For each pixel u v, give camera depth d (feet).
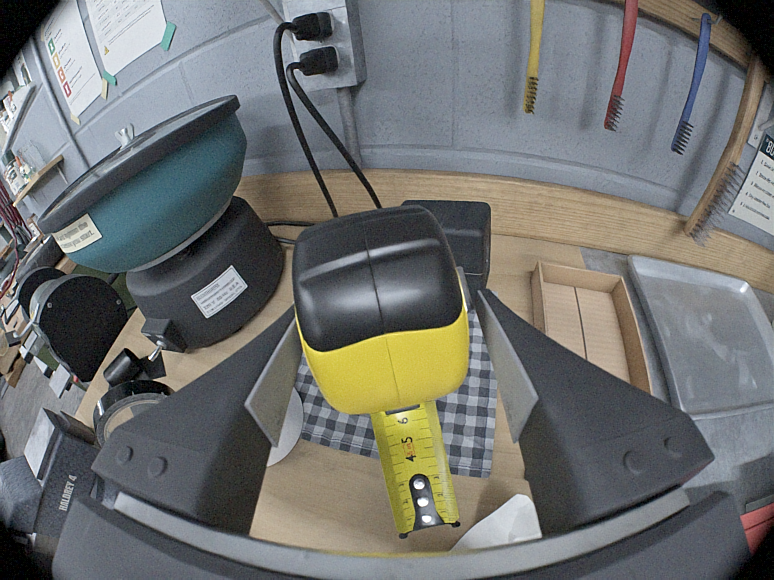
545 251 1.208
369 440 0.772
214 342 1.049
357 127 1.109
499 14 0.624
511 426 0.204
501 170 1.113
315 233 0.285
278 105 1.069
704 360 0.725
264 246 1.093
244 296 1.002
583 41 0.595
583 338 0.891
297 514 0.642
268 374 0.213
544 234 1.224
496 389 0.831
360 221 0.286
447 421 0.787
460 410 0.803
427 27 0.725
